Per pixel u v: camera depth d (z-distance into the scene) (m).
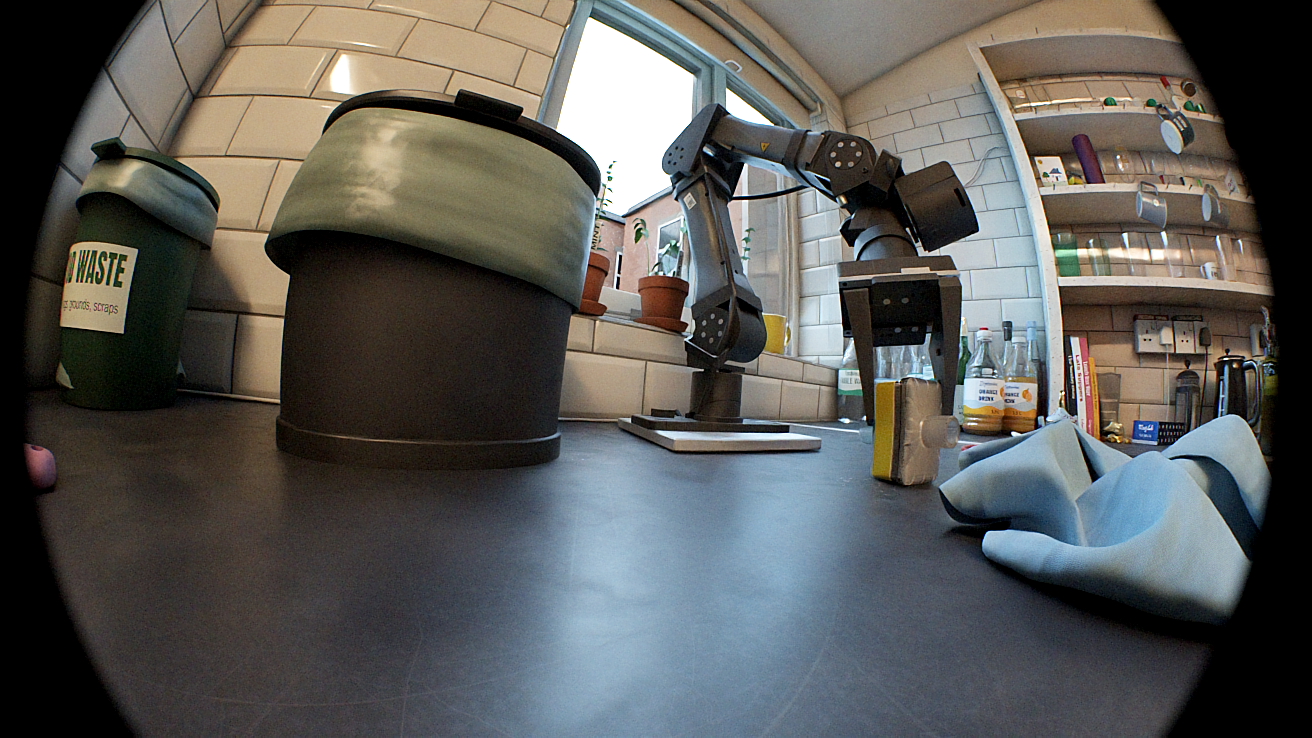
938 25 0.712
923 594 0.080
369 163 0.142
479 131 0.181
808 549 0.123
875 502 0.183
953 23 0.671
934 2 0.617
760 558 0.117
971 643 0.051
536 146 0.207
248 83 0.185
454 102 0.167
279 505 0.088
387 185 0.148
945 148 0.895
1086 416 0.463
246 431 0.160
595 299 0.560
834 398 1.035
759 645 0.068
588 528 0.137
